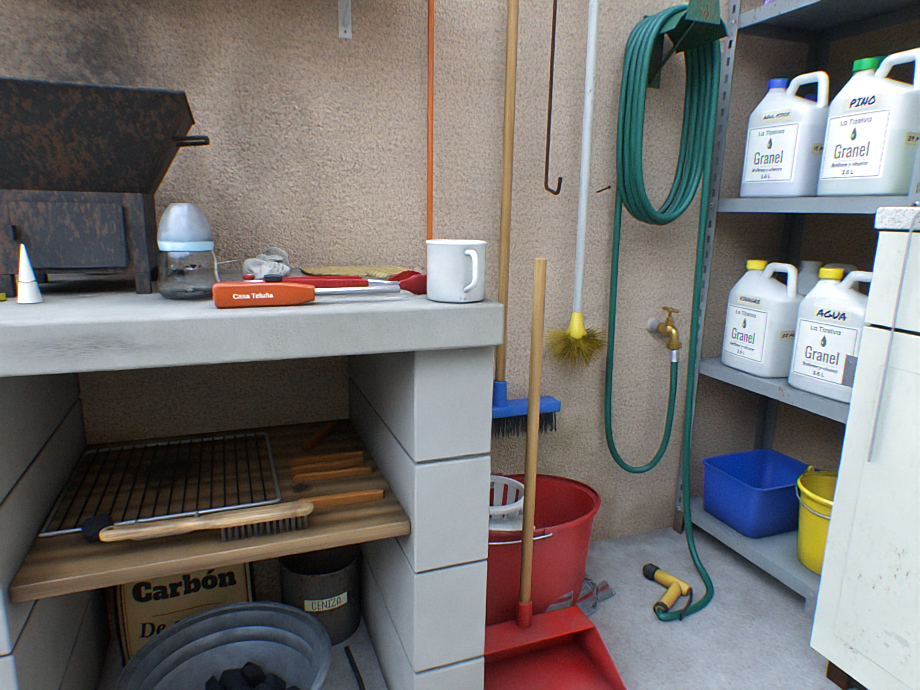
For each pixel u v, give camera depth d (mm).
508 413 1412
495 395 1413
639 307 1579
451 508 916
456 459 907
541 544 1270
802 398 1347
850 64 1513
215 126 1146
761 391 1450
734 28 1455
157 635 1097
